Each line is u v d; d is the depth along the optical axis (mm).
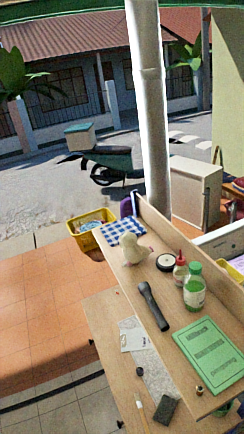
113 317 1107
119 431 1430
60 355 1953
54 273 2812
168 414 732
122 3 757
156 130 825
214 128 3415
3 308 2461
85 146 4231
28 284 2717
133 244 780
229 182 3144
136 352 946
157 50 703
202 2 843
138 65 729
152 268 801
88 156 4464
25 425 1506
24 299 2533
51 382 1765
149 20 652
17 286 2712
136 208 1083
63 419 1529
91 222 3180
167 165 912
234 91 2844
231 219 1962
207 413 438
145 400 793
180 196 3146
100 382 1727
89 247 3041
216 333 569
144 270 798
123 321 1077
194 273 577
